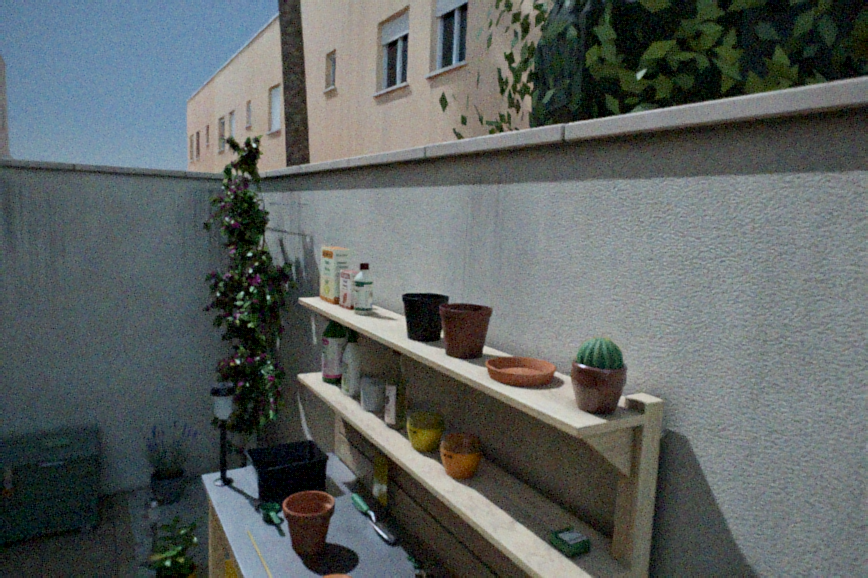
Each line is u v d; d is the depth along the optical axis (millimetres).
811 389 877
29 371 3448
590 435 999
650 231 1119
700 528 1044
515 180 1465
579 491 1302
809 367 879
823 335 861
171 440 3893
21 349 3415
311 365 2848
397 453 1589
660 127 1065
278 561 1674
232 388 2086
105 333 3620
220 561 2193
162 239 3713
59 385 3533
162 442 3570
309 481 2100
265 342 3304
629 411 1074
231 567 2706
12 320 3376
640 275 1142
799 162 883
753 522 960
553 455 1372
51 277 3444
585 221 1264
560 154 1325
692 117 1008
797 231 888
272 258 3290
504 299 1517
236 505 1977
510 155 1479
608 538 1207
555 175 1340
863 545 823
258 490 2021
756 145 939
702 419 1035
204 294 3880
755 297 947
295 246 3015
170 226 3726
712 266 1011
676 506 1086
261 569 1634
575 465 1310
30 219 3358
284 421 3271
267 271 3008
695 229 1037
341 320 1886
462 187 1671
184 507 3616
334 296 2137
